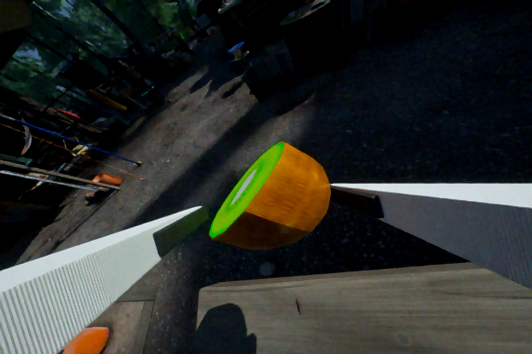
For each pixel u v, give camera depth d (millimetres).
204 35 7572
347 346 106
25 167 1563
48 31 12044
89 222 2027
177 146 2135
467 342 89
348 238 738
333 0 1169
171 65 4944
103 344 951
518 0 1056
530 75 782
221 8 2395
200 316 157
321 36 1339
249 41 3226
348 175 904
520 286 91
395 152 859
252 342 129
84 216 2199
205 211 69
